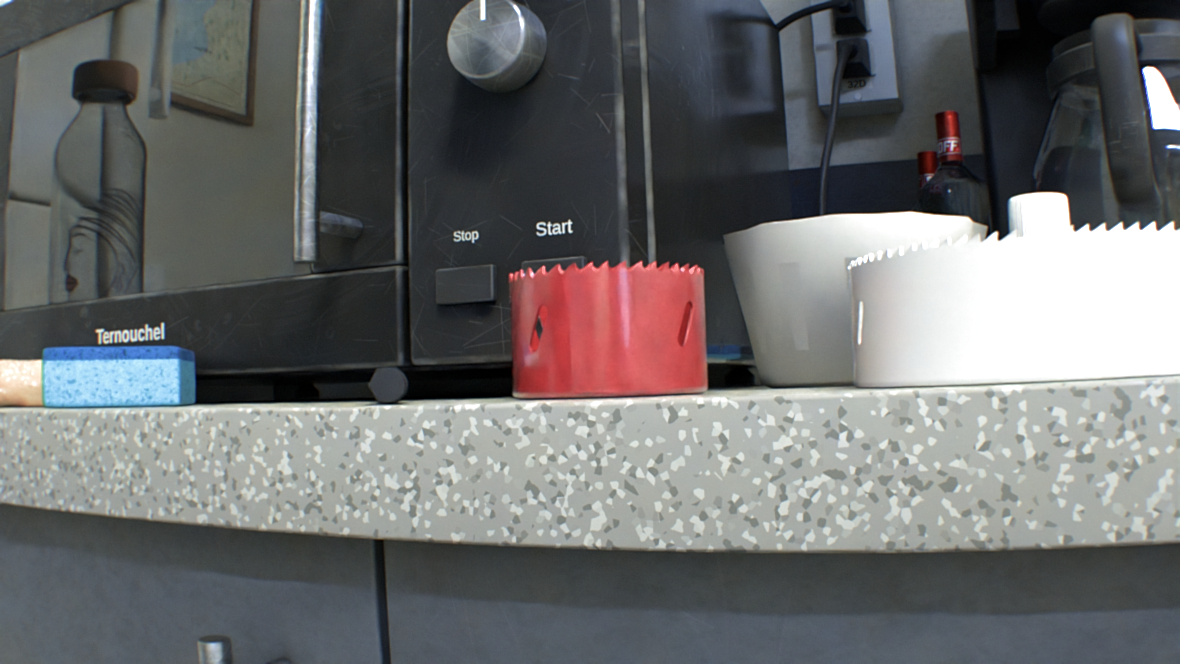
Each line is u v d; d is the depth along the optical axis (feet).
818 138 2.841
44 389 1.281
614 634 0.999
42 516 1.347
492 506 0.908
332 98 1.581
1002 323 0.840
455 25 1.414
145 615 1.255
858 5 2.570
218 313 1.658
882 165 2.769
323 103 1.588
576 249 1.408
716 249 1.815
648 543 0.851
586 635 1.011
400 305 1.518
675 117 1.619
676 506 0.843
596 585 1.008
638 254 1.421
